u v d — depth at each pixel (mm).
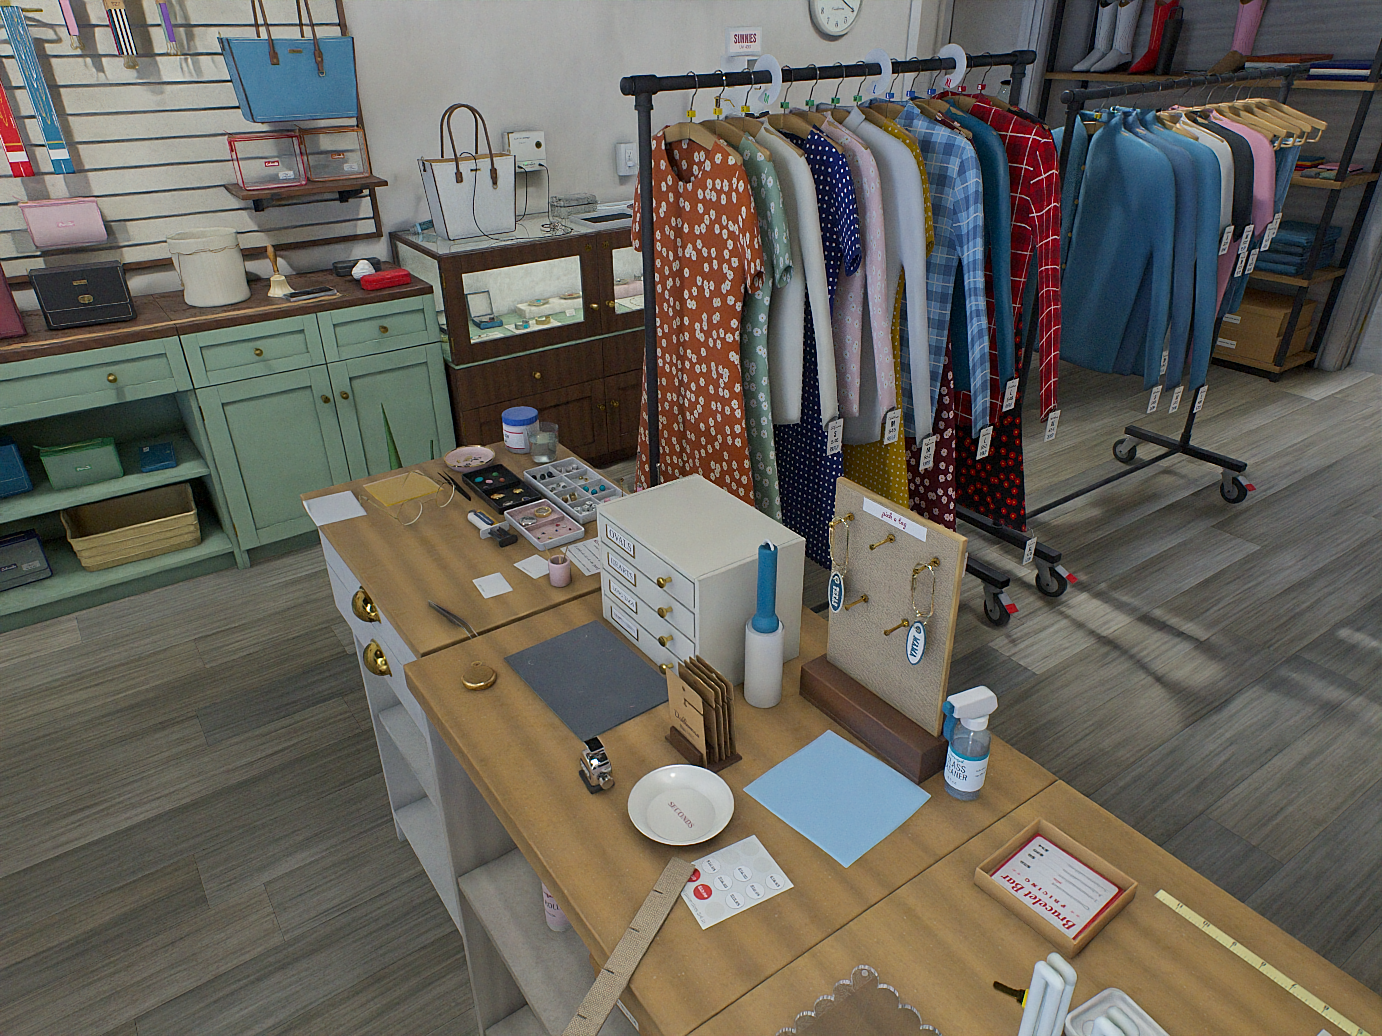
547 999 1271
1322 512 3474
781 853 978
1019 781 1065
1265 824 2175
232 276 2975
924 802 1037
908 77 4611
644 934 891
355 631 1744
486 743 1131
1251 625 2857
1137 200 2510
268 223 3216
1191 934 892
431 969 1871
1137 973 857
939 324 2165
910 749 1050
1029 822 1012
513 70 3506
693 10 3830
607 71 3719
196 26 2906
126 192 2956
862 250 1964
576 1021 818
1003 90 5787
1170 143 2492
